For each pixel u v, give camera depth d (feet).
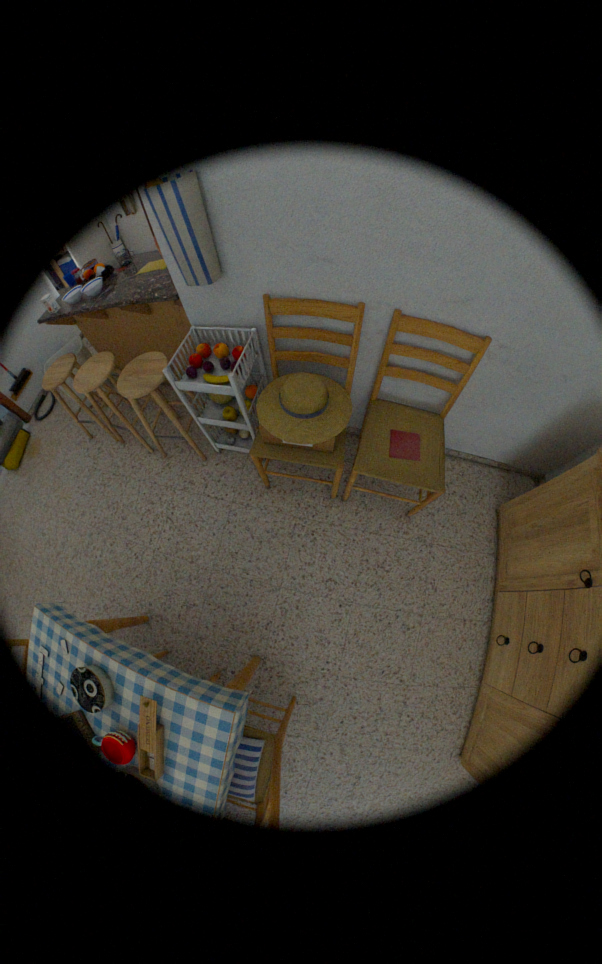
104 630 3.058
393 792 3.076
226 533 4.898
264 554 4.760
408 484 3.645
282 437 3.327
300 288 2.769
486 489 5.112
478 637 4.113
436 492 3.624
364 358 3.625
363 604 4.430
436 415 4.015
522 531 3.895
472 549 4.696
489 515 4.918
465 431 4.533
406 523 4.910
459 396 3.785
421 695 3.810
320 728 3.667
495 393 3.468
